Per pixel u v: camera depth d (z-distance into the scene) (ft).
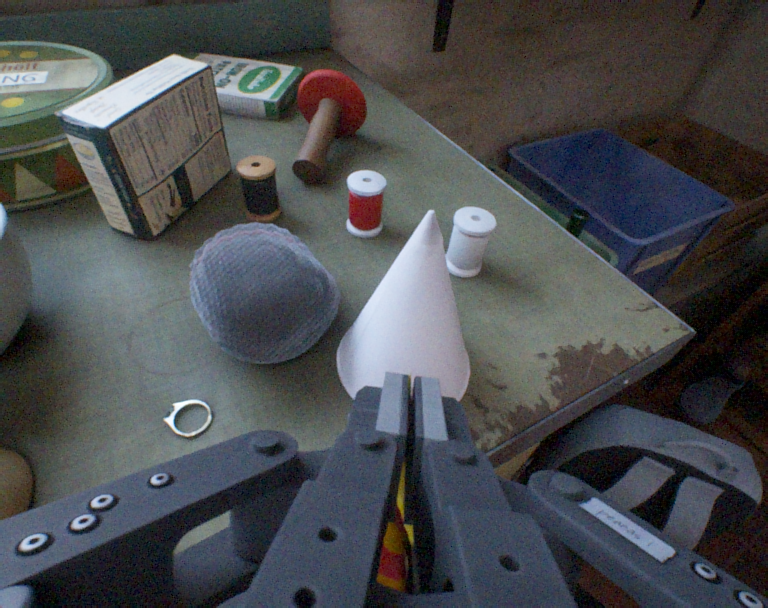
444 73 2.484
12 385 0.754
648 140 3.922
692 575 0.197
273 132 1.419
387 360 0.708
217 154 1.156
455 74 2.526
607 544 0.210
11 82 1.052
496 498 0.234
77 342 0.822
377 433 0.286
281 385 0.791
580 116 3.381
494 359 0.864
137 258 0.984
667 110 3.958
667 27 3.174
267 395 0.775
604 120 3.576
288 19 1.821
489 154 3.154
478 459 0.270
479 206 1.217
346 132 1.397
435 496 0.233
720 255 3.563
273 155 1.323
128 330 0.849
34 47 1.209
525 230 1.157
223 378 0.792
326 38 1.950
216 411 0.748
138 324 0.860
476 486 0.243
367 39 2.126
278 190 1.201
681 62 3.557
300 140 1.396
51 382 0.763
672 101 3.896
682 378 4.216
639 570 0.196
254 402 0.764
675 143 3.990
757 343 3.448
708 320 4.457
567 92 3.116
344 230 1.104
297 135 1.417
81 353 0.806
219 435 0.719
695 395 3.905
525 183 3.052
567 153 3.414
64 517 0.186
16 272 0.707
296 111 1.532
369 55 2.187
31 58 1.158
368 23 2.075
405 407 0.335
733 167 3.664
